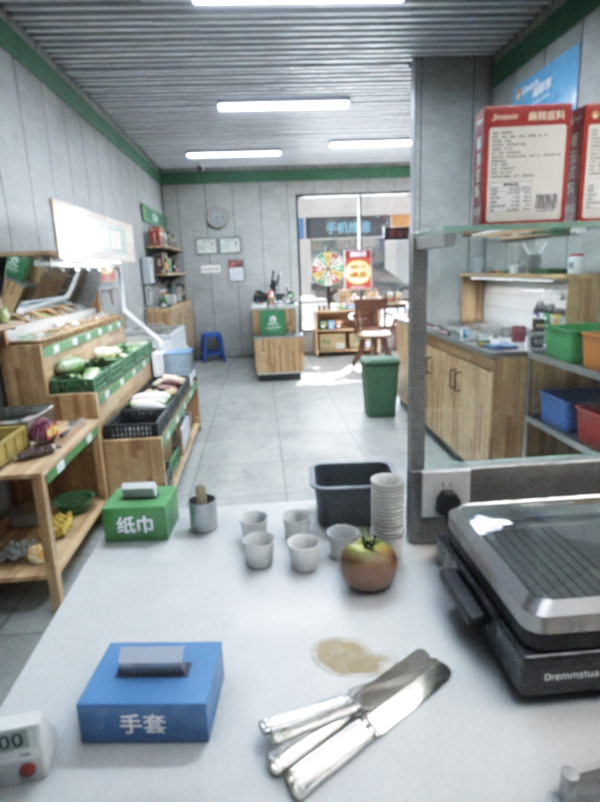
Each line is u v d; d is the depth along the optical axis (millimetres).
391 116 5701
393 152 7573
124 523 1024
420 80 4163
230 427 4853
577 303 2968
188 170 8079
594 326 2802
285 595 843
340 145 6788
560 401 2659
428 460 3843
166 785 538
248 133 6195
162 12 3254
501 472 959
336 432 4581
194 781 541
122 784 541
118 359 3558
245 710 626
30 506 2892
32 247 3368
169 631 769
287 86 4661
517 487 968
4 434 2417
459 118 4244
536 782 525
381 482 935
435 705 622
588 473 972
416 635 740
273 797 521
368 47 3913
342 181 8266
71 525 2651
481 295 4514
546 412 2816
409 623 766
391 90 4843
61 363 3005
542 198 779
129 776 549
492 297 4354
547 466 963
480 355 3233
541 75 3480
